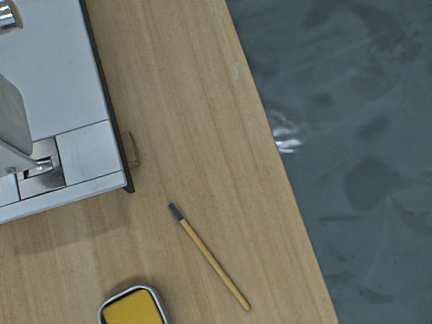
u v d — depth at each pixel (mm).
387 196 1257
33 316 550
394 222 1240
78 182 509
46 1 565
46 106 532
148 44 626
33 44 552
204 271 551
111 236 567
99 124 523
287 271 546
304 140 1307
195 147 588
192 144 590
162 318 522
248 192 571
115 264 559
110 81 616
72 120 526
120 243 565
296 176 1284
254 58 1375
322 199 1265
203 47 621
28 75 542
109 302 531
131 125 600
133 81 615
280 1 1415
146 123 600
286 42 1381
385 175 1271
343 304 1198
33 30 556
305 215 1257
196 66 615
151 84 612
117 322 522
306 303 537
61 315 548
